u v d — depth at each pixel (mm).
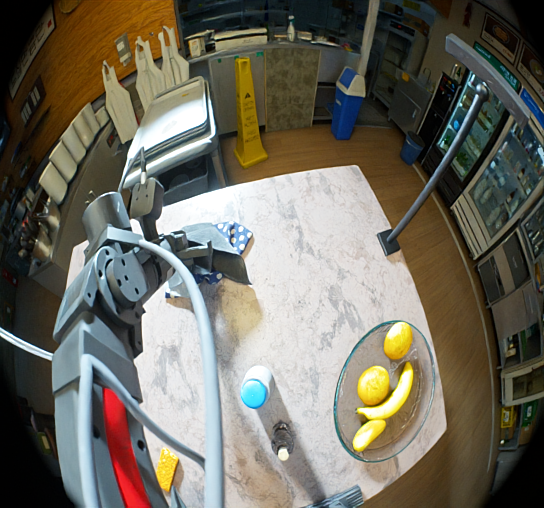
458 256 1412
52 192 456
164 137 676
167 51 948
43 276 430
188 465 194
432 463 496
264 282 394
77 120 606
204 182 896
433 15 993
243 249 419
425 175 1969
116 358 59
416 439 209
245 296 379
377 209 496
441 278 1302
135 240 140
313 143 2021
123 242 126
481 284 1239
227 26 3928
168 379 283
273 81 1606
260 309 368
